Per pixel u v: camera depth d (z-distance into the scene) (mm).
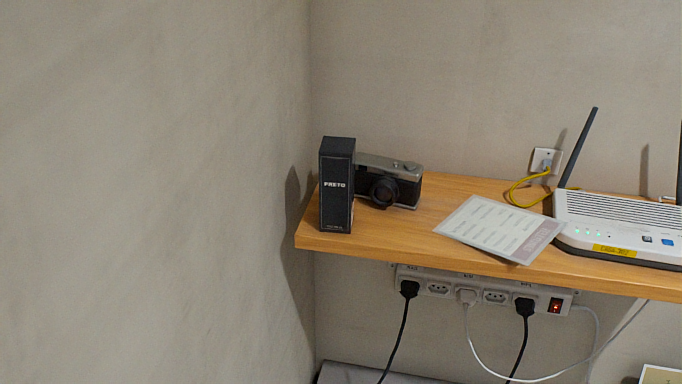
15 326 356
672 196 966
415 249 854
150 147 489
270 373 969
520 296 1092
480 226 878
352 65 959
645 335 1128
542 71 901
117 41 423
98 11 397
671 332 1112
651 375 1124
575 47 872
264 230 835
